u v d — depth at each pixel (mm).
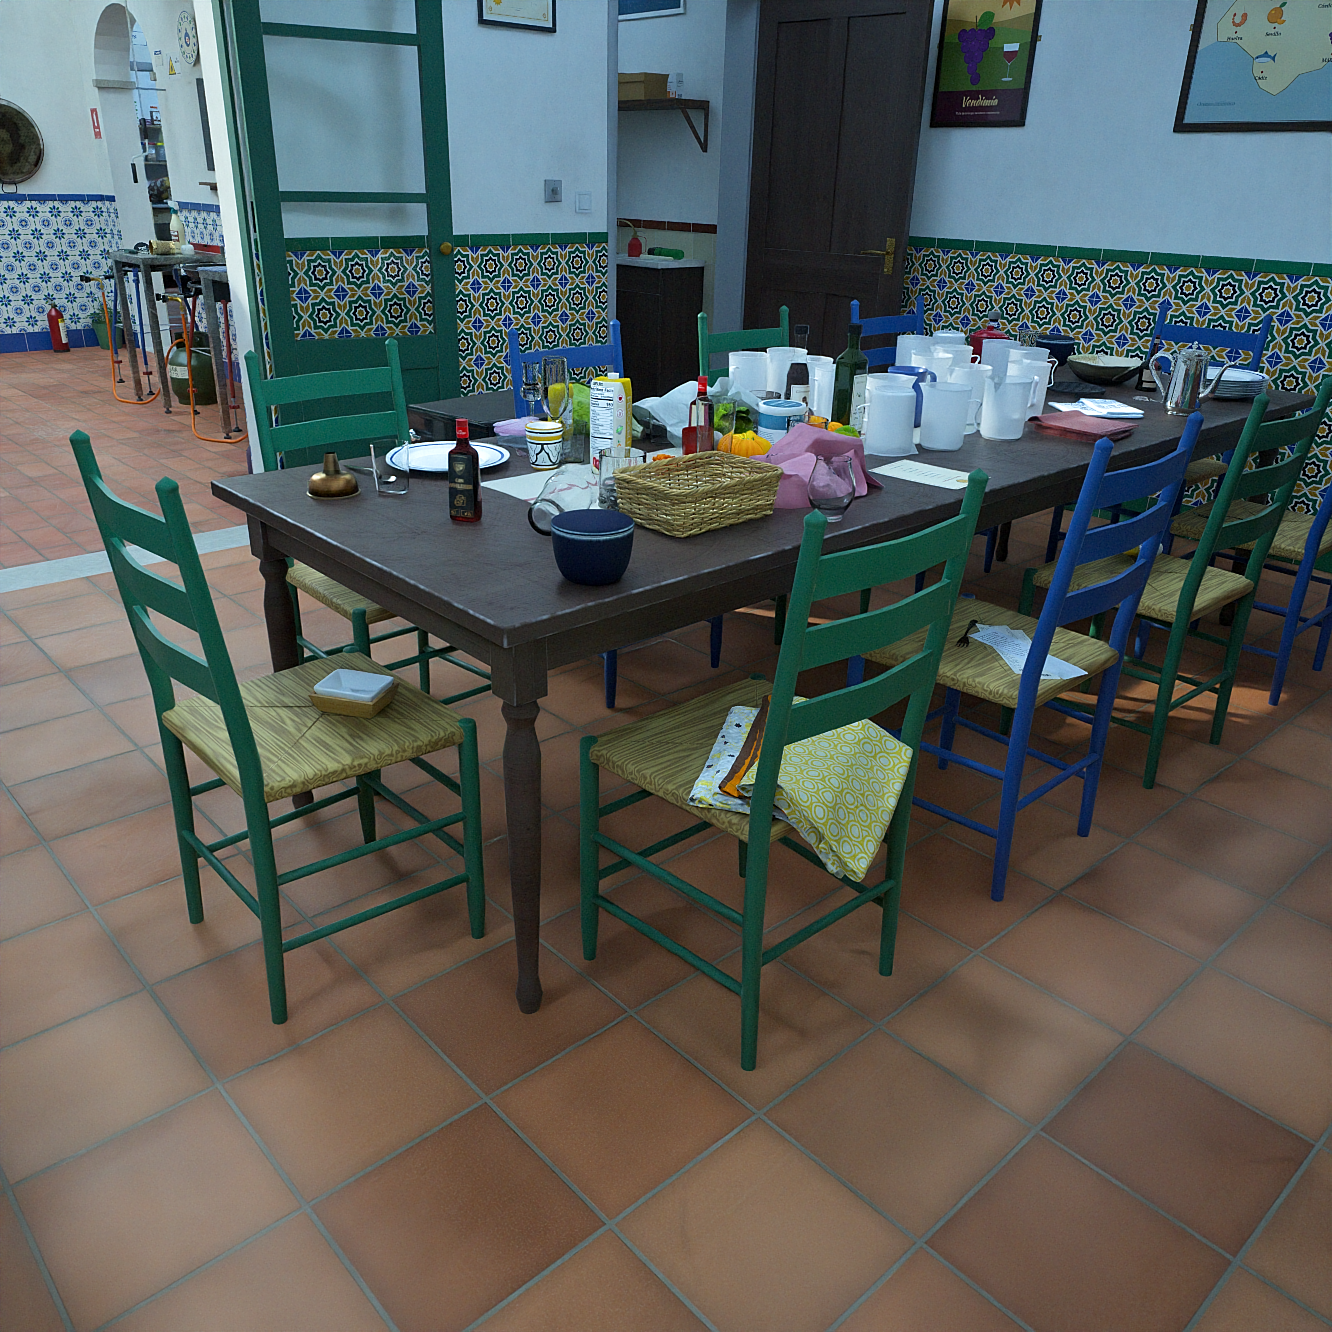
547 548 1835
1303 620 3331
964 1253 1499
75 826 2406
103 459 5351
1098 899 2247
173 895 2188
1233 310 4204
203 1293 1420
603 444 2246
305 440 2611
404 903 1949
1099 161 4433
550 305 4767
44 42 7744
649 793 1997
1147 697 3138
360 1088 1742
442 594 1626
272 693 1999
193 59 6522
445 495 2118
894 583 3973
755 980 1723
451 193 4305
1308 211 3947
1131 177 4359
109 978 1962
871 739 1793
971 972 2031
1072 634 2348
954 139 4864
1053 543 4011
